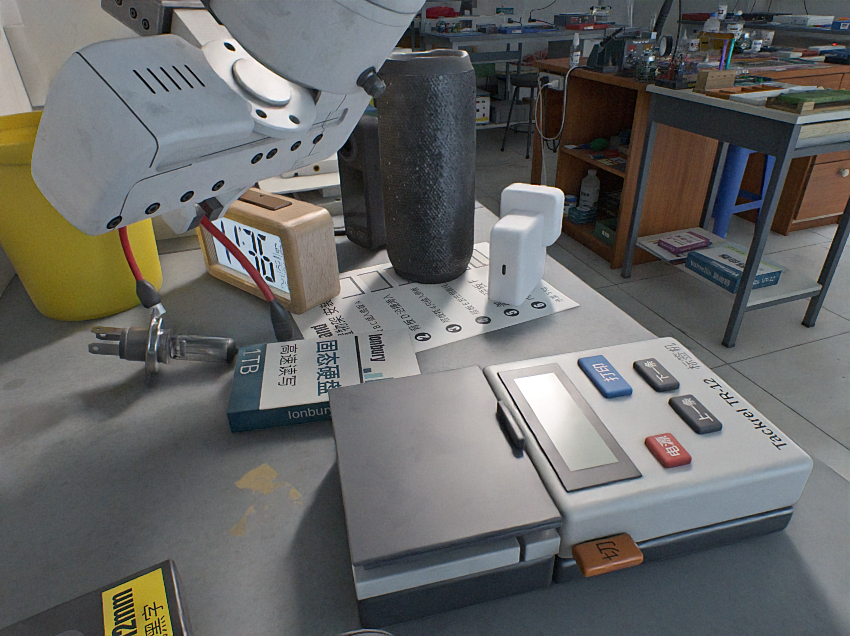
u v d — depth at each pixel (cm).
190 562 25.6
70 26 48.0
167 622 21.3
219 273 49.4
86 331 43.3
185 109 23.6
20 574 25.3
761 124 161.8
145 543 26.5
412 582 21.4
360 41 23.9
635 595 23.7
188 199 29.5
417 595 21.9
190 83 24.6
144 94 22.6
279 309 36.6
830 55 253.4
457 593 22.5
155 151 22.6
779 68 224.6
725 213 252.6
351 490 23.0
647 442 24.7
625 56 225.1
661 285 229.1
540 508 22.0
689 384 28.5
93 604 22.0
